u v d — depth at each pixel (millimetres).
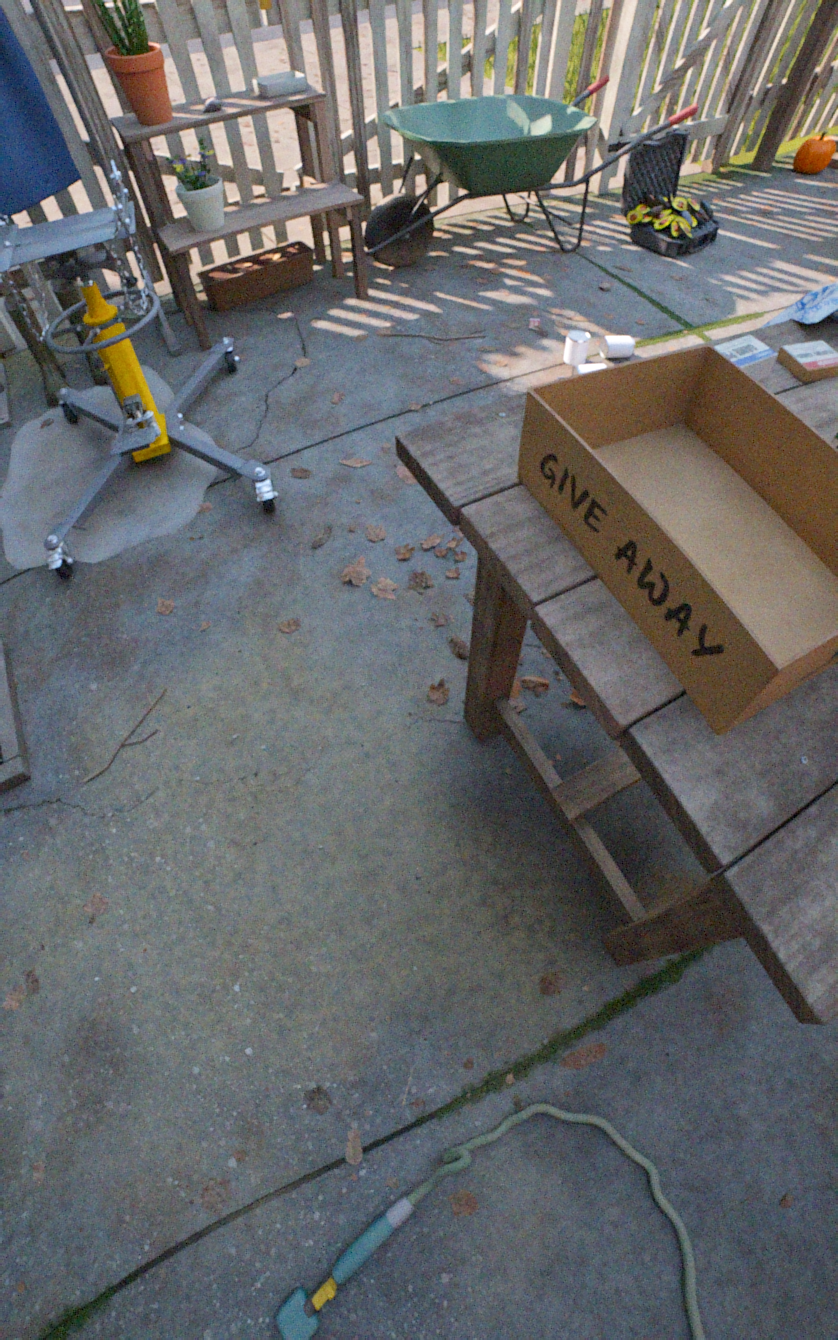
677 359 619
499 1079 1041
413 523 1714
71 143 1924
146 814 1329
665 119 2824
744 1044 1035
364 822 1306
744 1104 982
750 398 601
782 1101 979
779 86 3003
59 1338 869
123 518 1786
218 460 1747
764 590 587
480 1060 1061
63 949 1179
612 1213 913
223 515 1767
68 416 2017
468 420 731
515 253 2587
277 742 1405
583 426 652
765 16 2676
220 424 1988
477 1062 1059
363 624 1554
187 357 2229
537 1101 1016
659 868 1224
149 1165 975
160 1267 900
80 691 1493
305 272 2432
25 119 1713
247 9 1886
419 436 719
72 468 1930
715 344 823
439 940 1179
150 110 1716
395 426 1930
